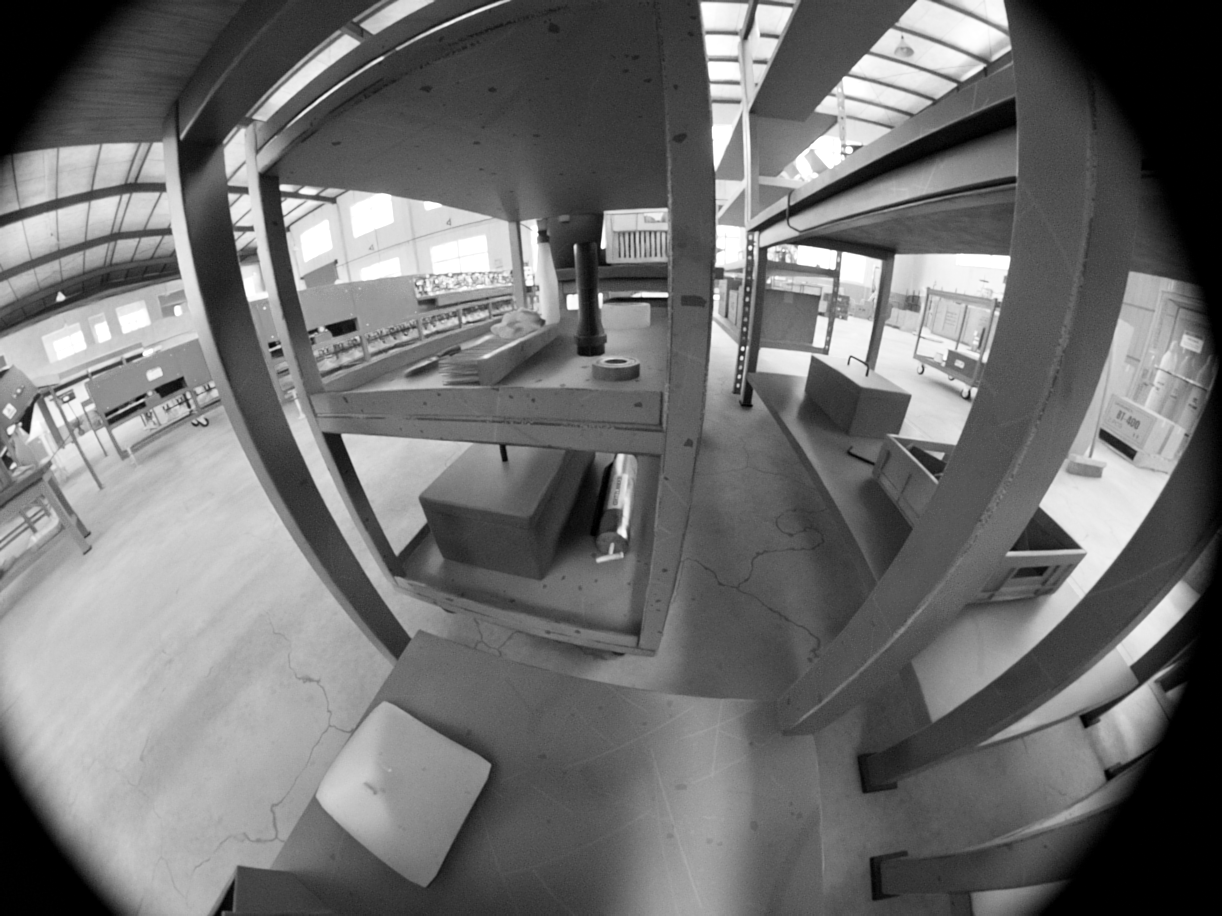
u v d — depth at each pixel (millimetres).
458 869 161
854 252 980
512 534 455
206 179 121
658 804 215
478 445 615
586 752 268
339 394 303
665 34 98
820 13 263
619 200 609
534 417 255
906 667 275
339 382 384
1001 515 87
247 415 215
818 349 1380
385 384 404
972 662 229
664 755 258
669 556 292
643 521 608
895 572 158
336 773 213
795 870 131
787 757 229
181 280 11913
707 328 188
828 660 215
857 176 360
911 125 186
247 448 232
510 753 268
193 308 162
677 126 130
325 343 2010
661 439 236
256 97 94
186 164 100
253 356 212
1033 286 56
